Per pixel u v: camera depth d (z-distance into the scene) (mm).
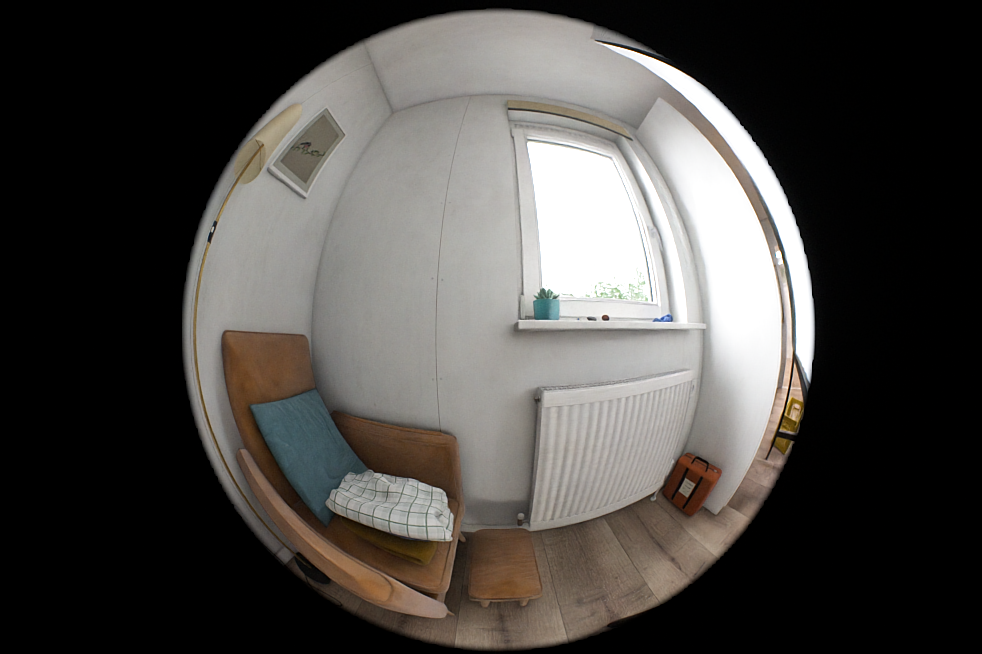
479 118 695
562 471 543
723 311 486
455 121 693
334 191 611
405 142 686
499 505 627
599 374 649
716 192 281
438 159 678
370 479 326
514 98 712
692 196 503
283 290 442
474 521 621
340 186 642
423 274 657
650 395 550
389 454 523
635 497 530
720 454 301
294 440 242
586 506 534
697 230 574
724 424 364
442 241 662
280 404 264
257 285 273
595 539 446
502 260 660
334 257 659
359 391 641
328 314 650
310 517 123
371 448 523
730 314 432
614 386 551
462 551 460
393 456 523
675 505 385
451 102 708
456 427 640
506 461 636
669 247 723
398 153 682
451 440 573
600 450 548
